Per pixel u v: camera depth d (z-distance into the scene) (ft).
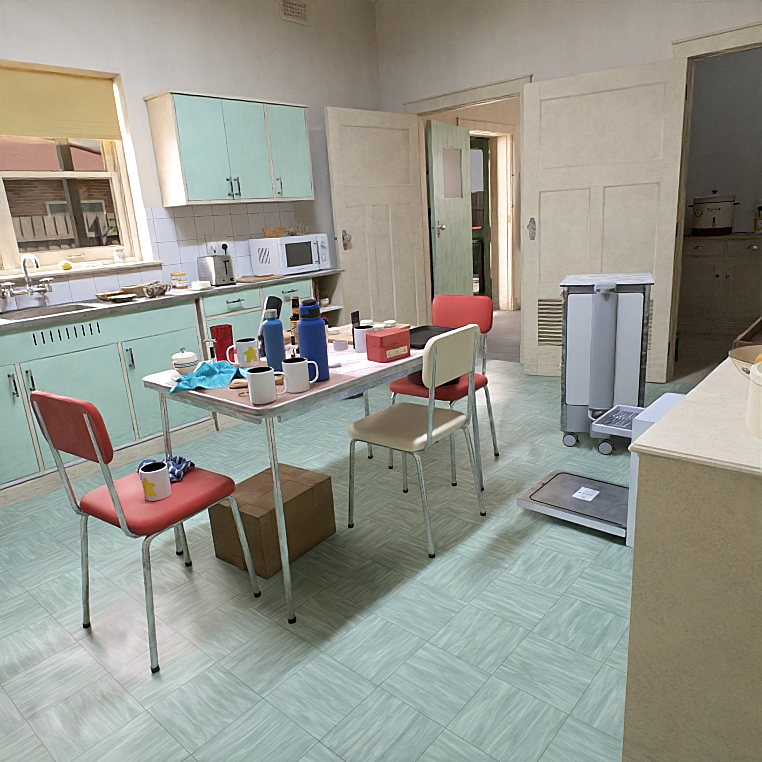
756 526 3.120
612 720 4.954
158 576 7.477
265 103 13.254
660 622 3.618
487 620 6.259
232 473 10.422
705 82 18.116
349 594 6.853
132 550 8.131
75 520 9.106
